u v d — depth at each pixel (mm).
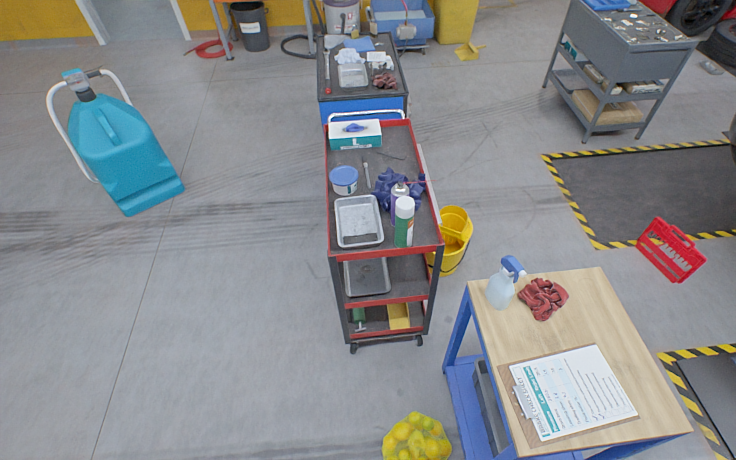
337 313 2232
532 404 1108
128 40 4418
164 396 1940
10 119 3443
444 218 2401
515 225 2654
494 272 2410
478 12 4905
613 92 2937
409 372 2016
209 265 2445
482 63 4077
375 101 2045
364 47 2341
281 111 3520
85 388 1965
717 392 1915
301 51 4248
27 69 4003
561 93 3466
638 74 2790
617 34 2697
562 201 2798
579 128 3355
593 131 3130
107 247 2536
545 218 2694
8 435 1828
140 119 2499
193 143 3226
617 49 2719
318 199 2812
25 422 1864
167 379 1994
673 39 2680
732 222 2697
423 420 1771
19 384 1978
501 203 2786
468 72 3960
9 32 4145
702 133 3309
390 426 1852
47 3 3988
